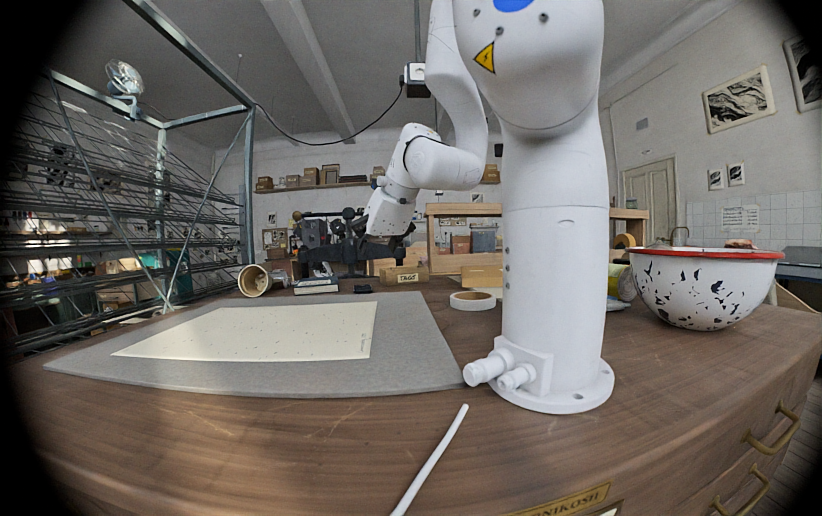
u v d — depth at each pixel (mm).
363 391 199
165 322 348
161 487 80
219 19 1818
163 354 227
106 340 248
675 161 2401
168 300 500
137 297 1503
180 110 3247
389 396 201
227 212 5503
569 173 158
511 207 191
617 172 3467
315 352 274
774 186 1313
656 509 135
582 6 84
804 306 503
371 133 5665
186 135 4114
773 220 1358
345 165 5753
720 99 1652
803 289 1113
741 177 1625
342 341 309
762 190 1433
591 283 163
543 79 112
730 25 1266
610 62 2835
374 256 1264
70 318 1713
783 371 127
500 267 873
